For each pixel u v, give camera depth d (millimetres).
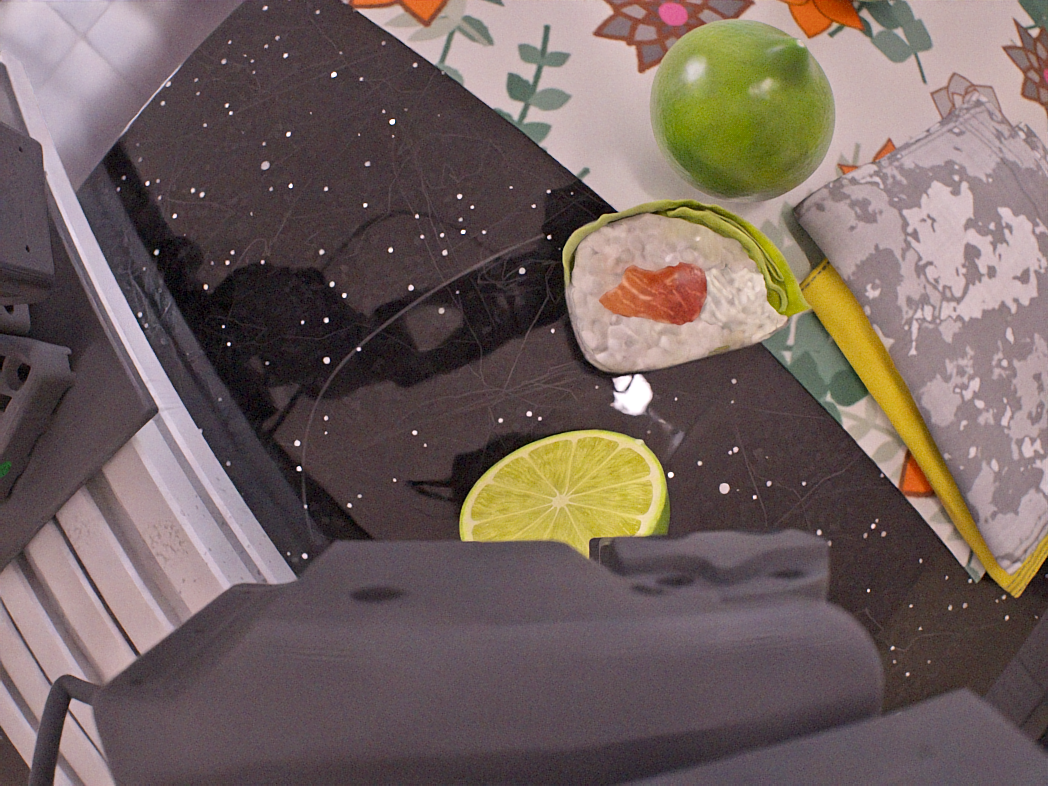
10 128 108
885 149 189
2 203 104
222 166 198
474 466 194
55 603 164
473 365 194
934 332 169
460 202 195
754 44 137
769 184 154
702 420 192
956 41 188
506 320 194
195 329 197
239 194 197
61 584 157
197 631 60
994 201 171
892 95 189
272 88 197
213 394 197
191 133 198
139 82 1158
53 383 142
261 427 196
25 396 136
